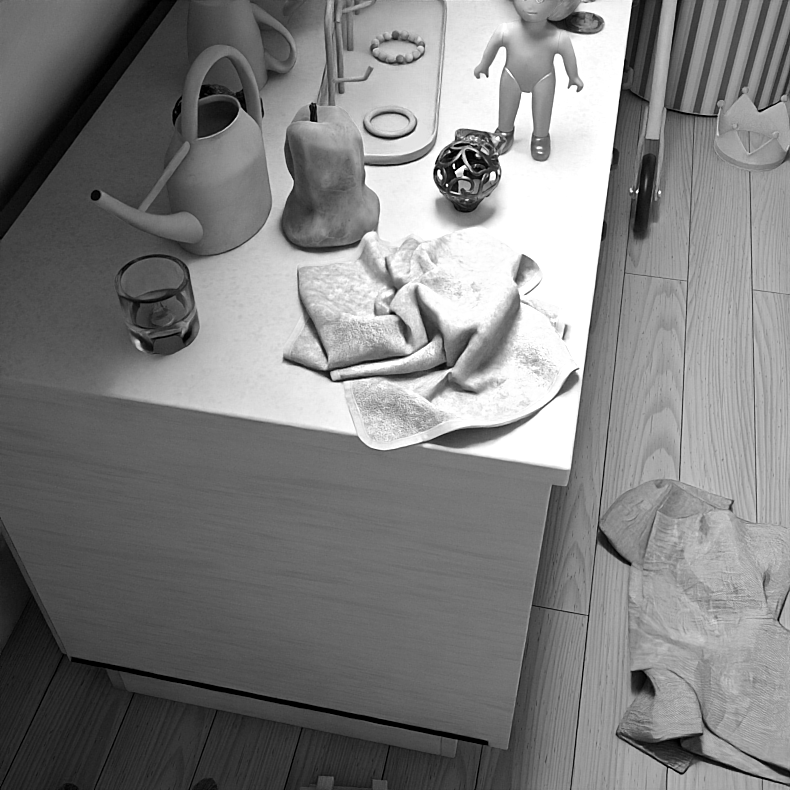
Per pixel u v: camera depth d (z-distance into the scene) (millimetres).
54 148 1429
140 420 870
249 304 915
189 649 1166
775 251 1879
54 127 1249
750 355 1703
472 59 1189
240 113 920
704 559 1379
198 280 937
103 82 1540
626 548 1423
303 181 925
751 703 1277
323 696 1180
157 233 879
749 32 2019
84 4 744
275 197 1018
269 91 1147
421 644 1045
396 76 1159
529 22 962
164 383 851
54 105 1050
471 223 988
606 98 1131
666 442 1581
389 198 1015
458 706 1127
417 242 947
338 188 928
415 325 848
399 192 1022
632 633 1349
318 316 863
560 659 1339
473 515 867
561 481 800
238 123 916
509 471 805
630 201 1982
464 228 983
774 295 1800
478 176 1033
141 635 1166
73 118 1468
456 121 1104
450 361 840
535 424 818
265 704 1254
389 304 902
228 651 1149
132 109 1126
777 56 2080
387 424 815
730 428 1598
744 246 1889
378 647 1069
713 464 1551
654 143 2110
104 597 1118
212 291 927
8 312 911
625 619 1377
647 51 2133
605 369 1685
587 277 934
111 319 903
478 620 988
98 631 1182
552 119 1105
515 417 811
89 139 1088
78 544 1046
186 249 959
